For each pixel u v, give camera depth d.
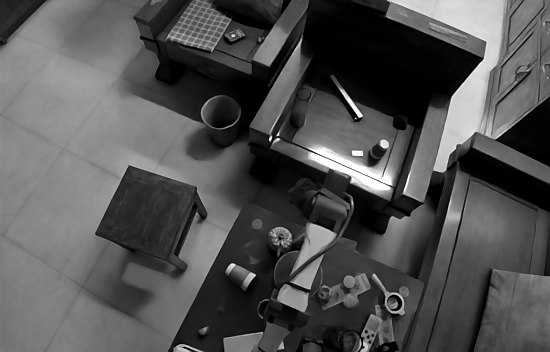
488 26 2.444
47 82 2.028
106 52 2.139
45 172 1.790
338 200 0.706
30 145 1.850
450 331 1.214
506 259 1.332
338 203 0.685
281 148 1.478
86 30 2.213
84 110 1.957
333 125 1.538
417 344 1.192
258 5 1.647
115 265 1.621
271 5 1.647
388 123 1.559
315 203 0.676
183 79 2.074
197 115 1.976
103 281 1.588
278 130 1.524
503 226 1.389
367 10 1.307
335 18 1.415
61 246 1.639
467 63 1.303
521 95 1.689
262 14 1.680
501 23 2.474
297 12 1.649
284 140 1.495
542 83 1.499
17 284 1.550
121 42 2.177
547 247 1.357
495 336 1.087
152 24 1.626
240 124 1.966
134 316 1.535
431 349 1.186
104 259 1.629
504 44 2.247
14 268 1.579
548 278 1.082
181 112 1.979
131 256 1.643
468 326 1.222
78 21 2.246
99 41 2.175
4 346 1.432
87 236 1.668
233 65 1.644
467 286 1.283
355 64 1.600
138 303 1.559
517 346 1.012
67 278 1.581
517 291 1.118
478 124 2.063
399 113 1.585
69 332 1.485
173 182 1.391
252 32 1.738
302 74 1.494
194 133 1.928
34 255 1.612
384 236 1.749
